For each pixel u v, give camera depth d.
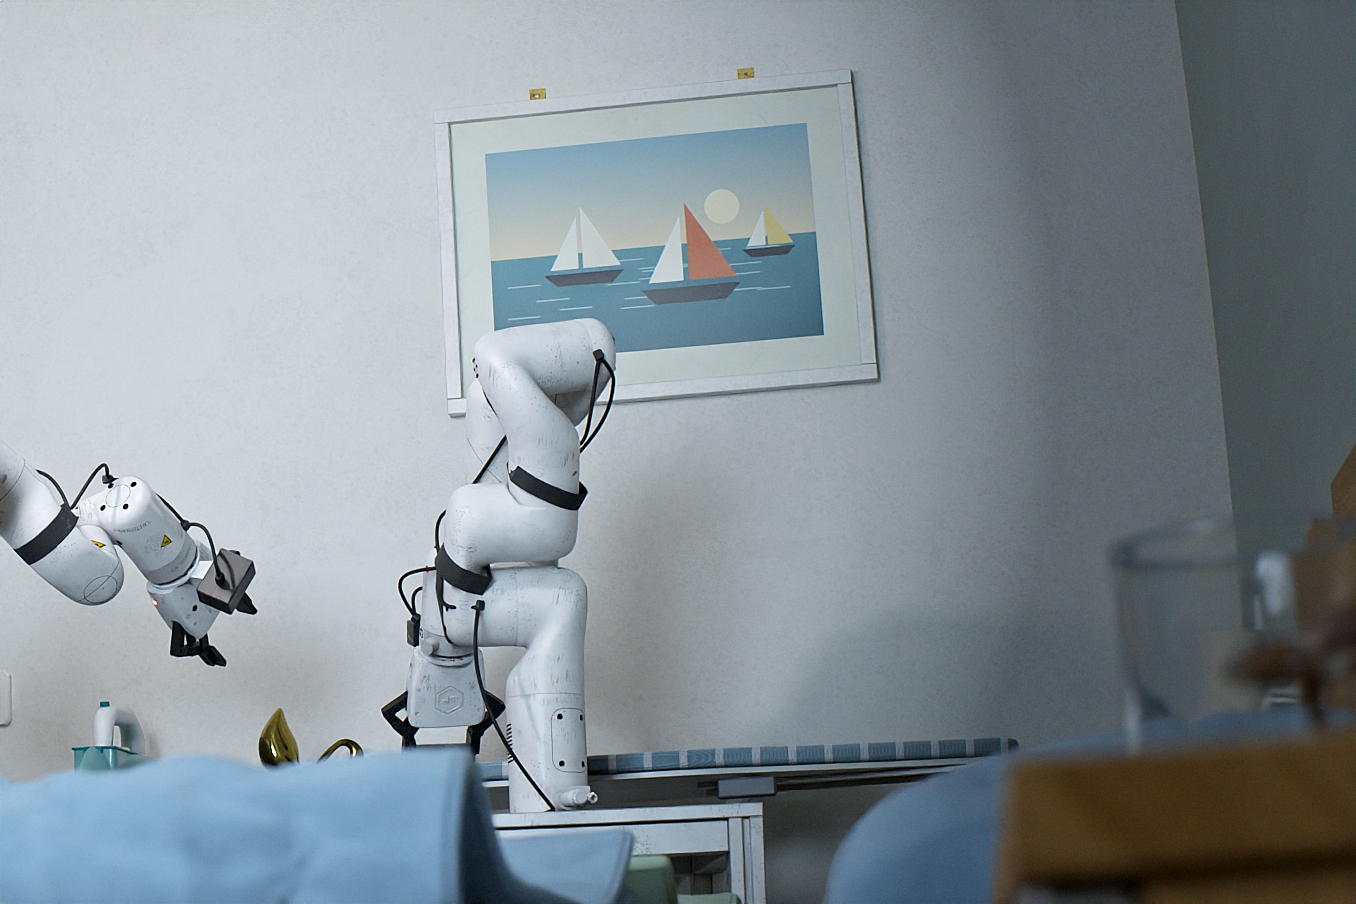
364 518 4.154
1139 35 3.954
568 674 3.382
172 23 4.416
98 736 3.922
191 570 3.563
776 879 3.861
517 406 3.328
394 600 4.114
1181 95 3.917
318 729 4.106
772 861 3.868
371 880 1.102
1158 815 0.438
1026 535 3.857
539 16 4.239
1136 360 3.860
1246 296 3.399
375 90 4.292
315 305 4.248
